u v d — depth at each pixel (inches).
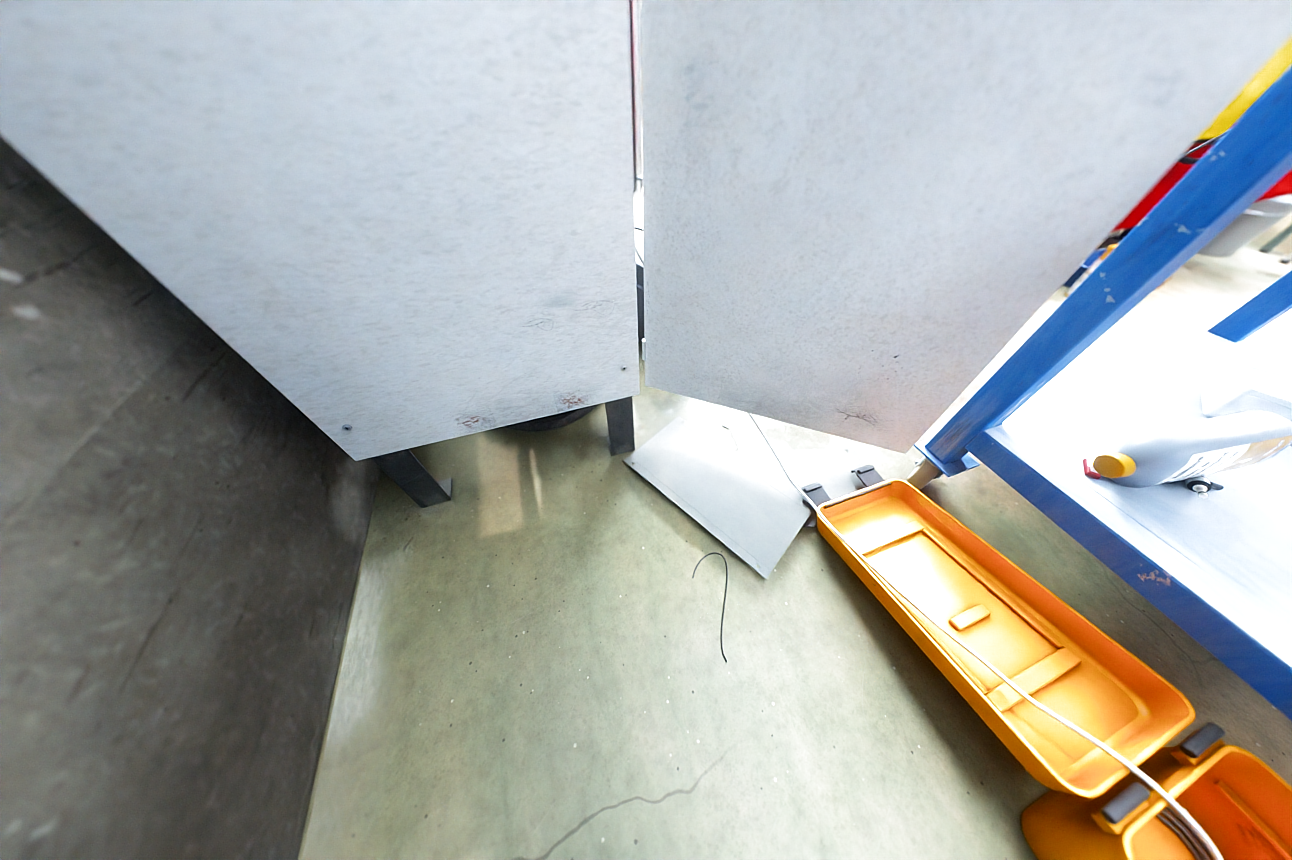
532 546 27.46
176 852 12.86
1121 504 20.08
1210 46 10.03
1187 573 17.48
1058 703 18.51
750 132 14.94
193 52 10.63
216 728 15.00
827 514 28.27
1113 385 27.18
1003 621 21.81
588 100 14.47
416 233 15.65
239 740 15.71
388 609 24.31
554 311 20.51
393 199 14.57
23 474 11.57
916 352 18.91
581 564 26.57
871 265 16.80
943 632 21.51
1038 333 19.87
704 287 20.58
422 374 20.48
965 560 25.13
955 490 31.43
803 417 24.80
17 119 10.42
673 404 38.39
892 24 11.70
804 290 18.70
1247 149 13.06
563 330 21.59
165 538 14.91
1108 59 10.75
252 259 14.40
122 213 12.37
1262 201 61.25
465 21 11.96
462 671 21.99
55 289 13.48
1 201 12.65
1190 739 15.82
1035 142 12.39
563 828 17.67
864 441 24.38
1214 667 22.66
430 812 17.98
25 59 9.82
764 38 12.92
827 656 22.79
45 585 11.44
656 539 27.98
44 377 12.60
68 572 12.00
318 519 23.41
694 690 21.50
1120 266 16.53
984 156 13.05
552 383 24.20
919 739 20.12
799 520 28.24
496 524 28.66
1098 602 25.23
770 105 14.13
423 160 14.05
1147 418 24.80
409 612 24.20
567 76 13.76
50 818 10.44
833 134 14.07
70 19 9.64
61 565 11.88
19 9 9.31
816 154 14.68
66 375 13.18
